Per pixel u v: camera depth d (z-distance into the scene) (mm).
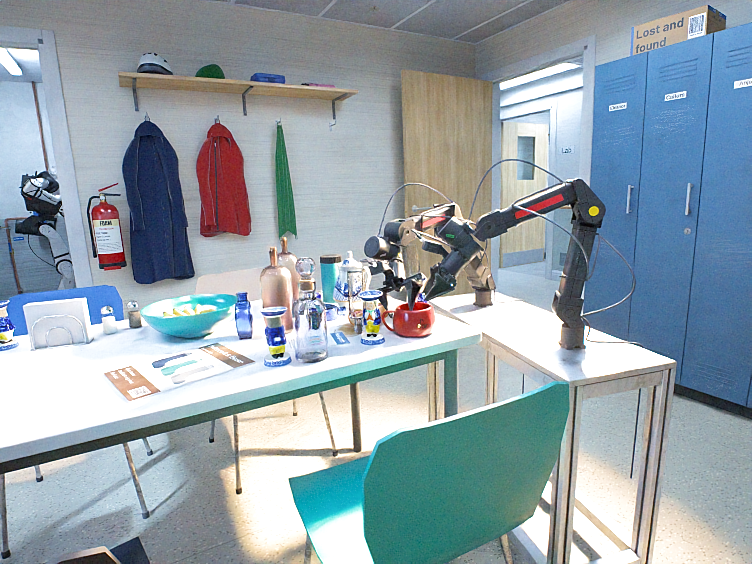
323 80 3211
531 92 5286
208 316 1194
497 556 1345
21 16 2326
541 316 1460
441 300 1732
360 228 3551
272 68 3022
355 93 3083
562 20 3053
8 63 3461
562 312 1126
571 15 2987
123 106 2630
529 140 6482
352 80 3320
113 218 2565
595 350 1136
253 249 3156
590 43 2885
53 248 3686
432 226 1336
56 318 1200
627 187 2372
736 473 1665
